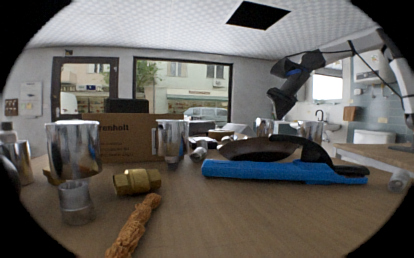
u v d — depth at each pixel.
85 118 0.337
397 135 1.513
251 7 1.666
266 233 0.147
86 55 2.677
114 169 0.321
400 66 0.404
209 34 2.373
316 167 0.253
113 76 2.829
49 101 2.617
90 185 0.241
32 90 2.510
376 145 0.568
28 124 2.562
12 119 2.472
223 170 0.276
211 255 0.119
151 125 0.378
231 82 3.427
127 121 0.362
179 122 0.303
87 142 0.190
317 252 0.116
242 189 0.246
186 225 0.159
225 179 0.284
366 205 0.184
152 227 0.153
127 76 2.882
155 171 0.232
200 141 0.457
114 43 2.626
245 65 3.363
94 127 0.199
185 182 0.269
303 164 0.257
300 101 2.859
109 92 2.844
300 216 0.173
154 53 2.941
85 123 0.188
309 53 0.525
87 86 2.748
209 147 0.523
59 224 0.140
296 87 0.555
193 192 0.234
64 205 0.142
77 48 2.625
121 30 2.180
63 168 0.177
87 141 0.190
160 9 1.718
